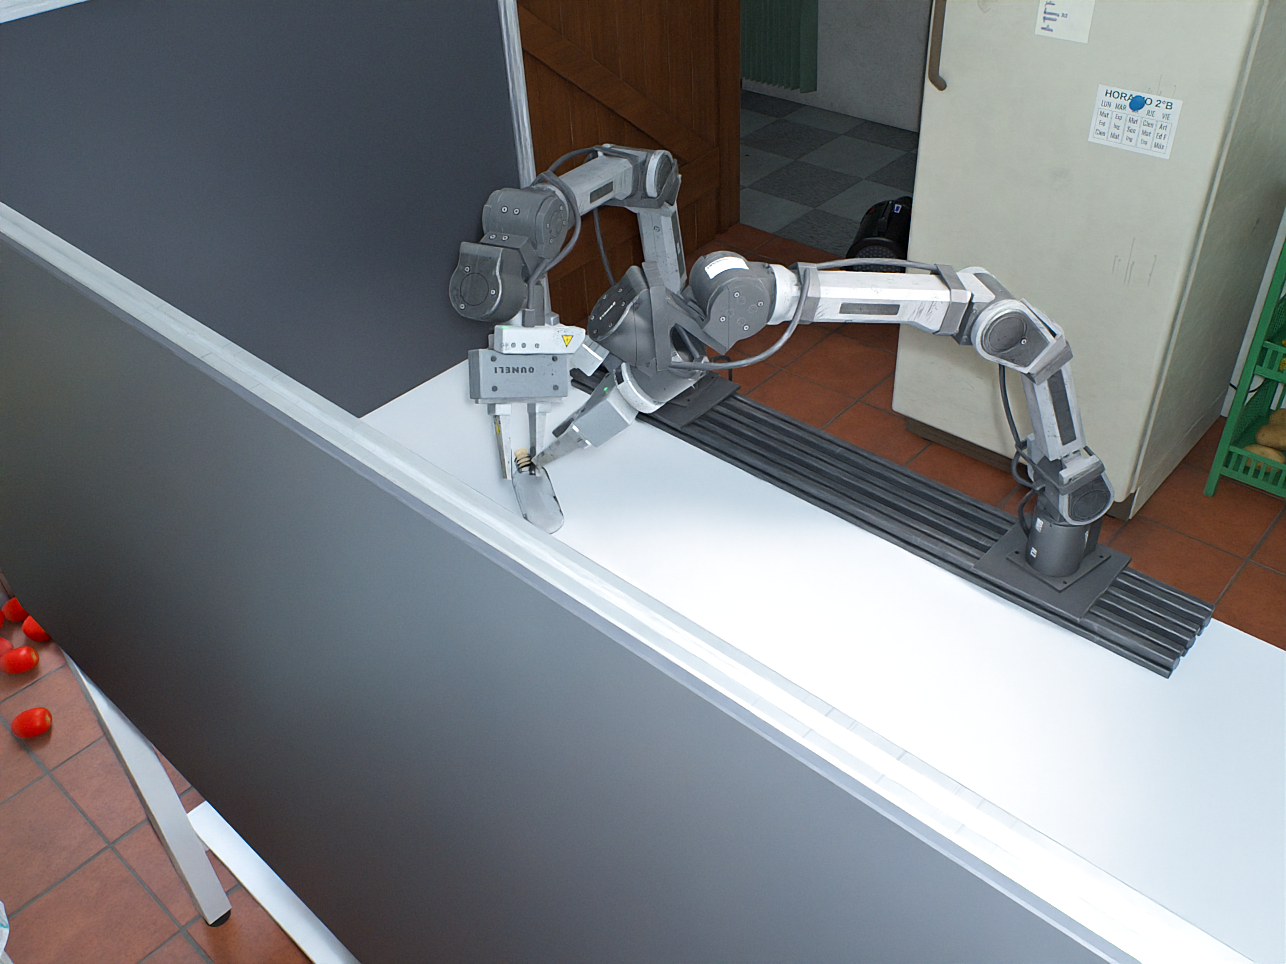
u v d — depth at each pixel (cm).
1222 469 260.0
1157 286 216.4
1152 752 120.6
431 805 67.5
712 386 173.1
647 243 153.2
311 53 147.8
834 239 377.2
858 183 410.4
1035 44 209.6
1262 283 267.0
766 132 452.3
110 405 73.3
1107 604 134.3
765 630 137.6
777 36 458.2
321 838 92.4
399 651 58.5
